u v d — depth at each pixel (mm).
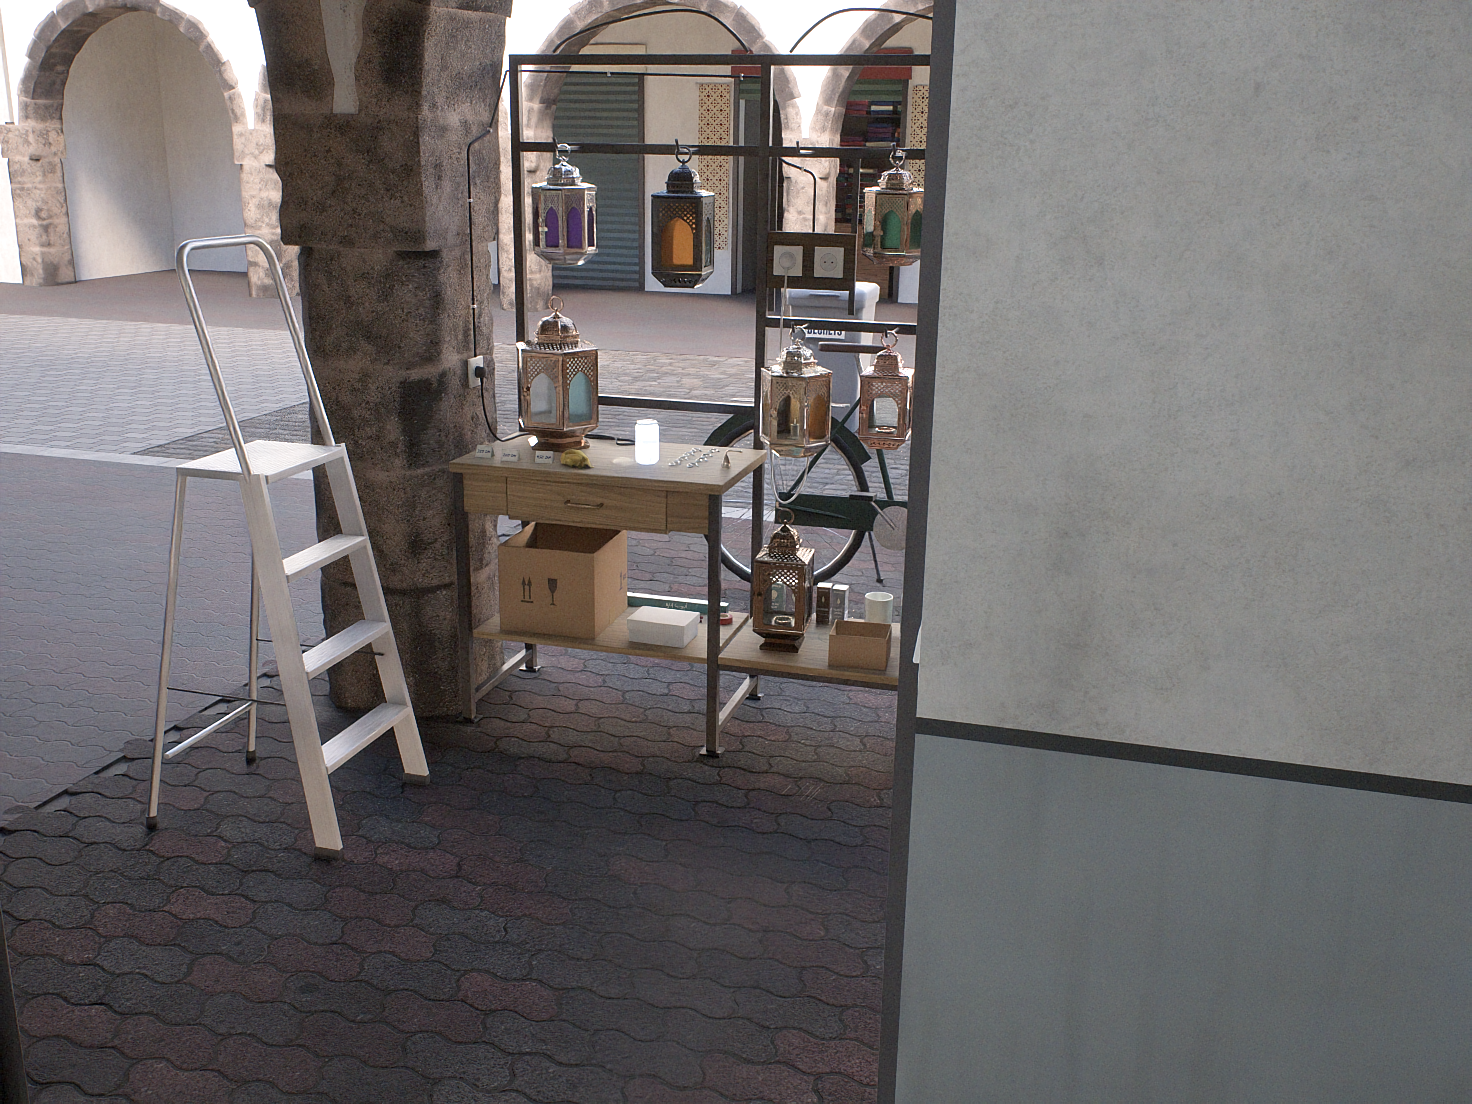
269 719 4202
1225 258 1202
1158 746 1332
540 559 4076
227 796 3709
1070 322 1252
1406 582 1231
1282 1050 1378
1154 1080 1425
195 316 3144
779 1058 2686
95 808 3631
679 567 5775
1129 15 1173
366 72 3719
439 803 3695
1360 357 1193
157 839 3478
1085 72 1194
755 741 4106
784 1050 2709
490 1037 2733
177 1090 2566
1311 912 1333
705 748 4036
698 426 8642
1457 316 1165
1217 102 1172
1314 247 1181
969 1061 1479
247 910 3165
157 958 2976
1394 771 1277
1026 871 1403
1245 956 1363
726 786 3816
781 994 2888
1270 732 1299
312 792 3362
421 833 3531
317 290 3931
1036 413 1281
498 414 8933
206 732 3637
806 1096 2580
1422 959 1316
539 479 3911
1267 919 1347
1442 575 1221
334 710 4275
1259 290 1202
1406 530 1220
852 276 3988
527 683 4517
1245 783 1318
